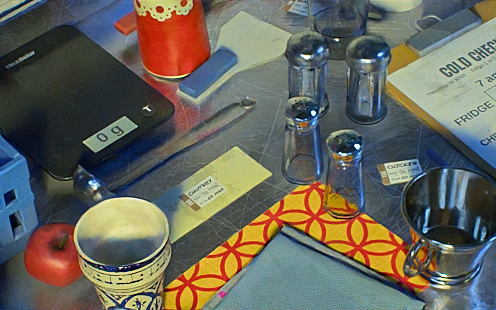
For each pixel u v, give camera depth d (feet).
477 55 5.163
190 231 4.608
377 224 4.582
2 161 4.400
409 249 4.498
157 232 4.148
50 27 5.324
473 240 4.454
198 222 4.630
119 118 4.933
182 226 4.620
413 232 4.248
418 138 4.882
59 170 4.757
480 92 5.016
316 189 4.708
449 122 4.910
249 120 4.983
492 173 4.727
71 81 5.087
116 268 3.918
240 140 4.911
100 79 5.088
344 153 4.382
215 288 4.413
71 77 5.103
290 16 5.399
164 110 4.954
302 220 4.608
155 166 4.821
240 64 5.186
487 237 4.383
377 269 4.443
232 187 4.741
